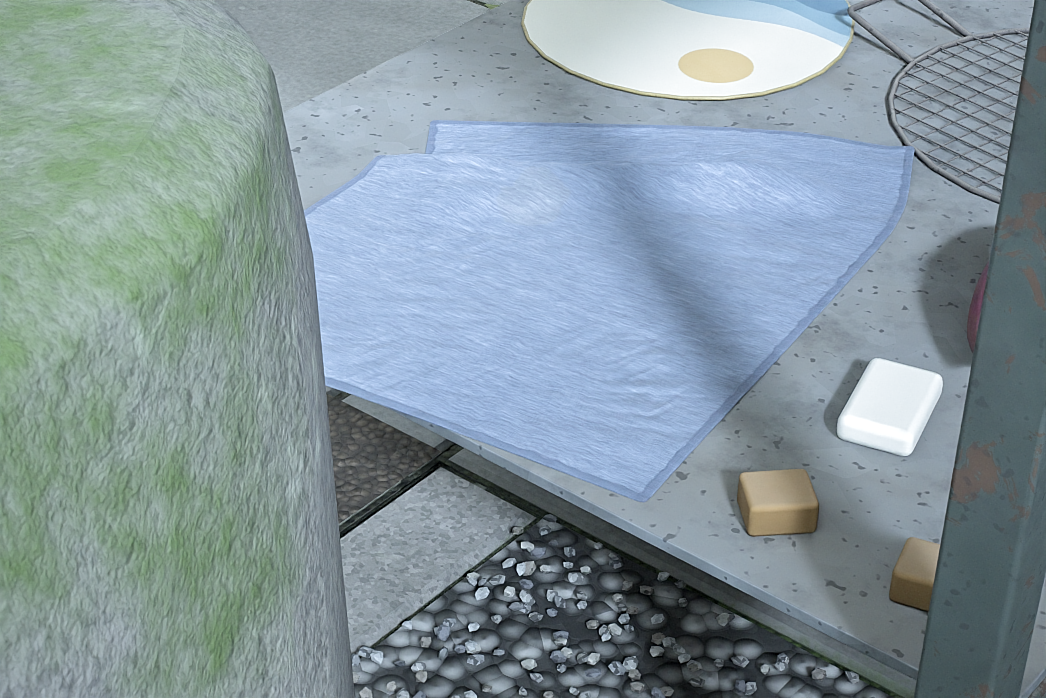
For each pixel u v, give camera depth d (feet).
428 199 3.674
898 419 3.076
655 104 4.051
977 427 2.286
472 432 3.108
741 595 3.955
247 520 1.712
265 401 1.731
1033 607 2.455
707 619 3.912
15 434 1.430
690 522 2.939
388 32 6.082
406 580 3.977
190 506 1.629
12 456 1.427
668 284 3.475
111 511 1.522
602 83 4.119
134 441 1.538
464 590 3.977
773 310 3.411
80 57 1.774
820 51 4.233
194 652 1.650
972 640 2.436
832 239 3.611
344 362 3.261
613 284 3.473
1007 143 3.935
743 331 3.356
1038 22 2.007
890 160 3.855
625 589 3.967
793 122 3.995
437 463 4.352
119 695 1.540
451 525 4.122
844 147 3.896
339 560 2.186
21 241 1.512
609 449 3.077
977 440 2.294
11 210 1.550
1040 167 2.080
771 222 3.658
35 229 1.527
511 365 3.262
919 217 3.689
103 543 1.516
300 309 1.838
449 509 4.165
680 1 4.432
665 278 3.492
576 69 4.157
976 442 2.296
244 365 1.683
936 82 4.153
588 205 3.684
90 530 1.502
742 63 4.184
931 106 4.062
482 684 3.753
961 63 4.230
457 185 3.697
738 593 3.960
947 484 3.023
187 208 1.612
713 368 3.264
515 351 3.296
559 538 4.120
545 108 4.029
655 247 3.578
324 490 1.974
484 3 6.298
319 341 2.026
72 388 1.482
